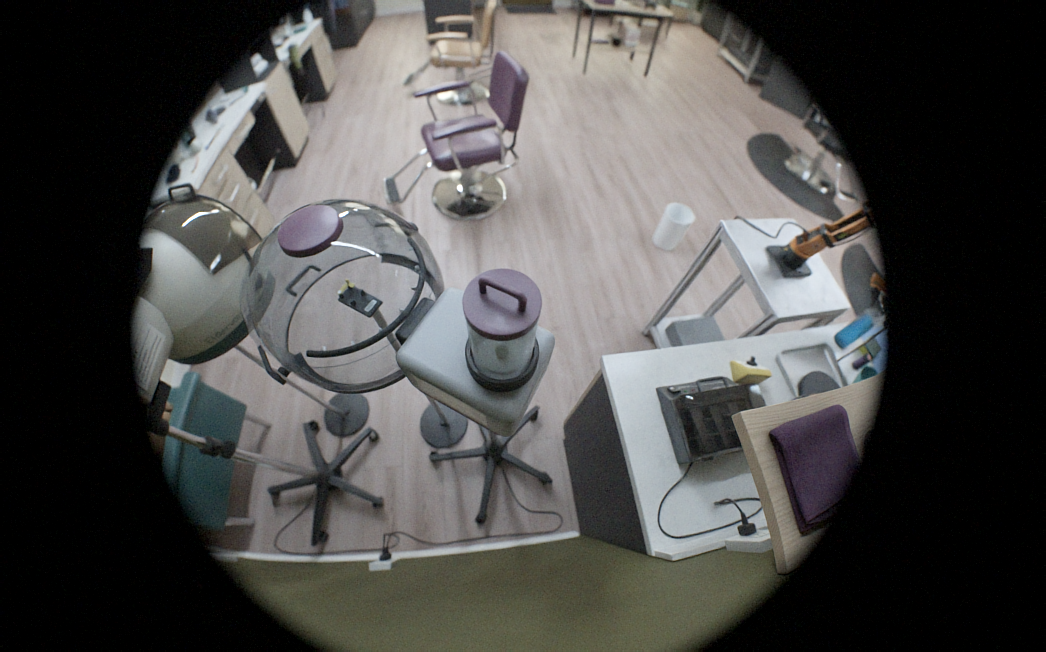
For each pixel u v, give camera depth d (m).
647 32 4.872
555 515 1.502
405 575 0.897
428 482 1.564
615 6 3.163
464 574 0.847
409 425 1.699
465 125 1.819
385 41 4.391
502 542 1.423
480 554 1.217
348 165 2.788
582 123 3.177
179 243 0.615
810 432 0.409
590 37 3.421
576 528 1.474
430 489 1.549
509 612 0.483
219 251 0.686
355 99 3.423
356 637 0.389
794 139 3.333
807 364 0.942
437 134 1.798
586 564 0.771
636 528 0.805
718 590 0.392
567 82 3.655
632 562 0.700
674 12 5.270
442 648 0.354
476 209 2.461
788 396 0.894
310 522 1.447
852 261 2.368
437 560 1.163
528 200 2.572
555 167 2.792
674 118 3.324
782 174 2.907
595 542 1.110
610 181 2.716
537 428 1.705
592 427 1.130
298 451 1.610
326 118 3.223
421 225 2.417
